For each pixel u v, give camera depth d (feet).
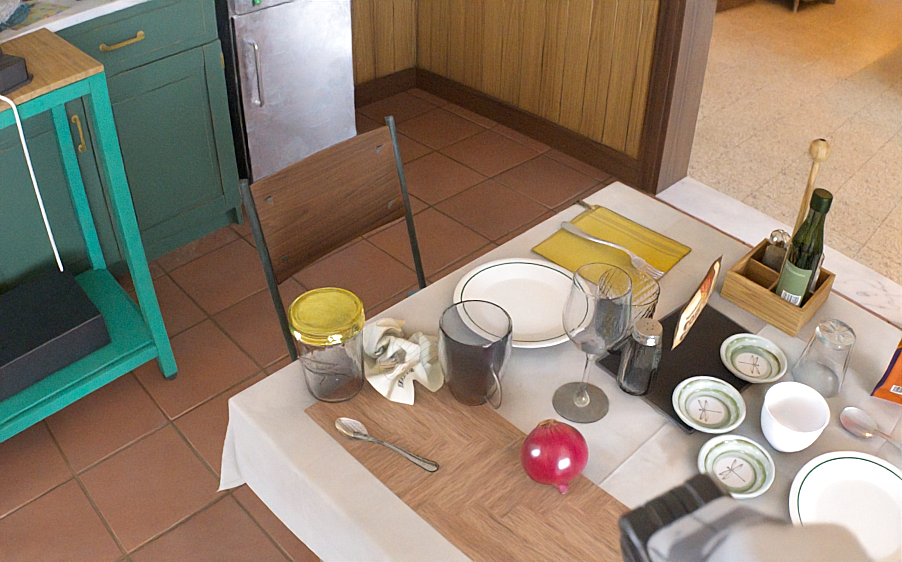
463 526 2.623
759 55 13.707
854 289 7.800
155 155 7.215
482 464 2.850
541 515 2.664
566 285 3.667
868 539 2.493
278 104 8.185
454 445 2.922
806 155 10.346
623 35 8.478
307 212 4.410
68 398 5.760
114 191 5.268
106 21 6.101
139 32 6.386
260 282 7.696
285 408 3.052
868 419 2.972
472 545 2.560
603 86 9.054
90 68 4.663
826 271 3.602
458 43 10.553
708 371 3.250
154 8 6.393
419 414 3.046
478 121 10.696
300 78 8.223
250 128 8.072
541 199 9.059
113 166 5.164
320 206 4.474
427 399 3.112
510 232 8.498
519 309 3.545
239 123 8.094
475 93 10.705
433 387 3.125
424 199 8.997
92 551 5.063
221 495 5.592
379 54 10.810
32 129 6.065
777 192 9.426
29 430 5.956
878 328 3.505
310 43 8.076
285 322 4.424
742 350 3.313
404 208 4.899
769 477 2.701
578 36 8.968
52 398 5.679
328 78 8.506
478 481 2.785
